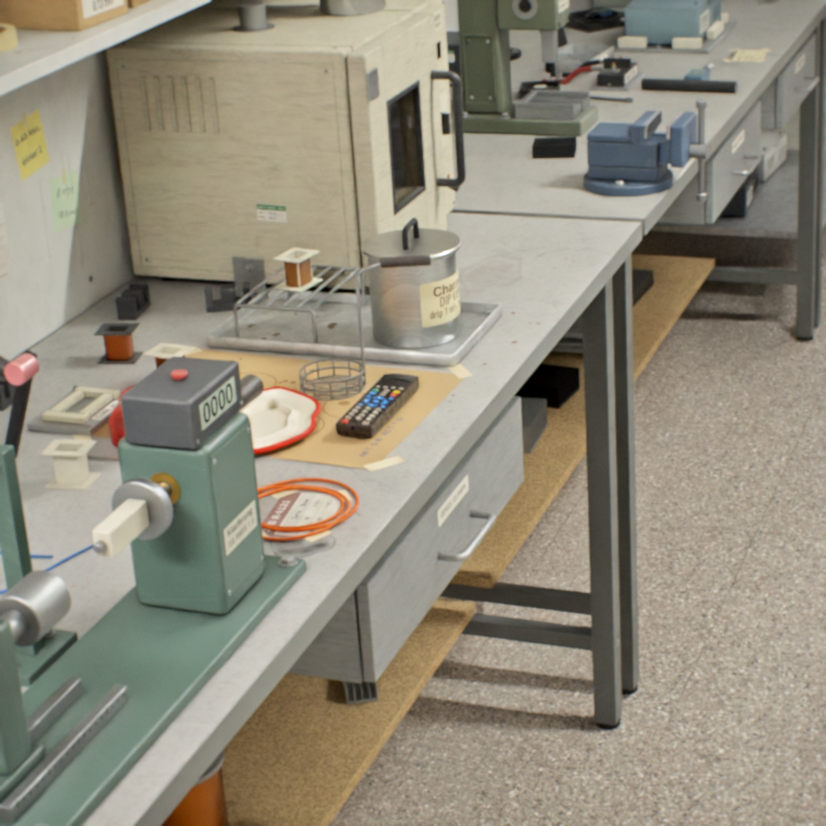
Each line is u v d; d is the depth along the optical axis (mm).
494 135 3562
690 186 3641
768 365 4830
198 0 2553
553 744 3297
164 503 1783
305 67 2645
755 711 3353
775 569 3831
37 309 2670
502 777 3214
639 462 4341
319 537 2057
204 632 1854
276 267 2785
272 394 2416
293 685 3142
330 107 2655
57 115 2676
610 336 3060
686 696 3413
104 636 1859
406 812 3138
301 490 2173
